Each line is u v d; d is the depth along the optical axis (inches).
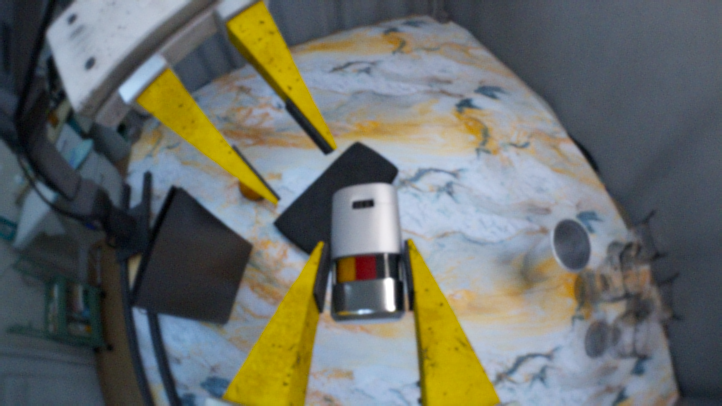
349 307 4.47
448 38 27.86
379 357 14.49
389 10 29.86
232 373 14.30
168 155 23.43
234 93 26.30
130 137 24.51
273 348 3.18
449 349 2.96
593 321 13.19
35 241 33.39
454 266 16.55
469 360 2.77
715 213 5.96
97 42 2.55
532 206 17.77
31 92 4.56
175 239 10.82
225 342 15.30
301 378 3.11
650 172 12.31
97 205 14.02
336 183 18.51
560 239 13.75
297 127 22.83
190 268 12.04
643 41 8.40
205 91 27.45
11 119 3.58
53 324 28.82
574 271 10.73
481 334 14.41
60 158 9.38
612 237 15.66
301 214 17.79
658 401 7.43
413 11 31.05
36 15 2.43
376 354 14.59
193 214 11.92
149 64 3.39
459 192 18.82
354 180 18.34
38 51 3.05
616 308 13.09
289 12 25.29
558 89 19.94
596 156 18.61
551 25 16.38
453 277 16.25
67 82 2.40
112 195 57.57
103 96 3.12
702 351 5.75
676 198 9.95
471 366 2.68
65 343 31.01
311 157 21.23
